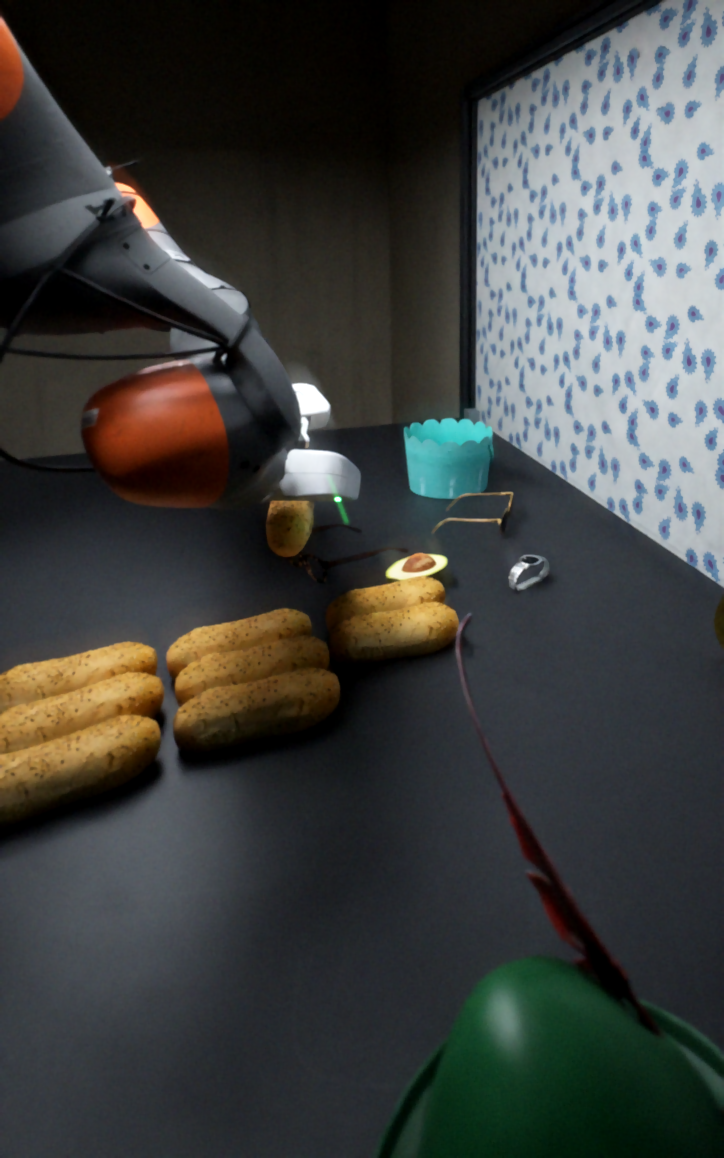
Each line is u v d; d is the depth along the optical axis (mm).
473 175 1865
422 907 510
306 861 545
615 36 1206
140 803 598
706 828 586
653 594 988
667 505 1135
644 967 471
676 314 1086
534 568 1060
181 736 644
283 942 482
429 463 1328
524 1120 294
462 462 1331
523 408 1663
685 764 659
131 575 1006
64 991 447
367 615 817
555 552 1118
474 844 565
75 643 833
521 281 1635
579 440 1407
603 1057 316
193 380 561
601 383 1313
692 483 1071
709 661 828
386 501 1325
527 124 1559
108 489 1352
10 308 487
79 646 827
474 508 1300
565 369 1448
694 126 1022
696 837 577
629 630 892
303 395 996
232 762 648
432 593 898
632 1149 296
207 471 552
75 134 511
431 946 481
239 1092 396
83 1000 442
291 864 543
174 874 531
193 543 1118
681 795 621
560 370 1470
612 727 708
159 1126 380
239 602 938
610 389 1283
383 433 1810
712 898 522
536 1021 320
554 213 1458
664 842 571
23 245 474
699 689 774
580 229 1357
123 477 519
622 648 851
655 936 492
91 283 492
